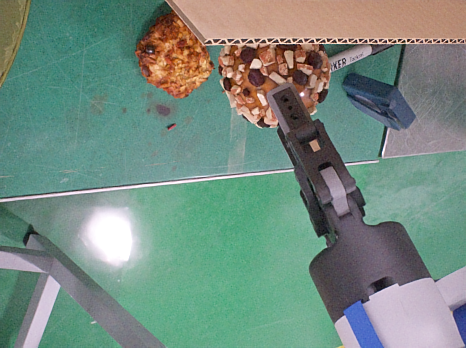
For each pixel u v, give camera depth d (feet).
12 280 4.979
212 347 6.472
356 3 1.331
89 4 1.811
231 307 6.452
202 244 5.976
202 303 6.207
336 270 1.592
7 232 4.834
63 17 1.780
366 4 1.346
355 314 1.552
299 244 6.745
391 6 1.387
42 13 1.744
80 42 1.830
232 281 6.348
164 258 5.770
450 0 1.545
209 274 6.143
